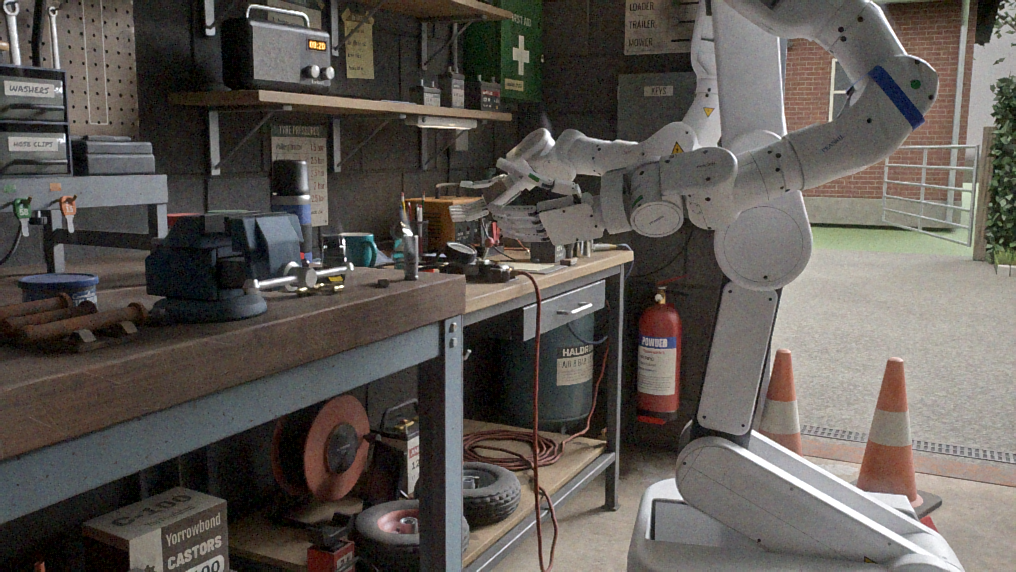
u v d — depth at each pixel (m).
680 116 2.992
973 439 3.395
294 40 1.930
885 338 5.250
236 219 1.020
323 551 1.419
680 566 1.497
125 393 0.886
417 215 2.401
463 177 3.007
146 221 1.841
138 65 1.795
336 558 1.415
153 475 1.864
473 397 3.188
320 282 1.395
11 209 1.135
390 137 2.606
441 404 1.539
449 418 1.487
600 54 3.171
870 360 4.686
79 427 0.841
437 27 2.792
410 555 1.809
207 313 1.058
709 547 1.569
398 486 2.071
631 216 1.294
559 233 1.368
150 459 0.935
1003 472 3.026
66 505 1.719
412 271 1.422
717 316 1.570
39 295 1.079
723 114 1.513
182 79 1.902
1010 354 4.849
